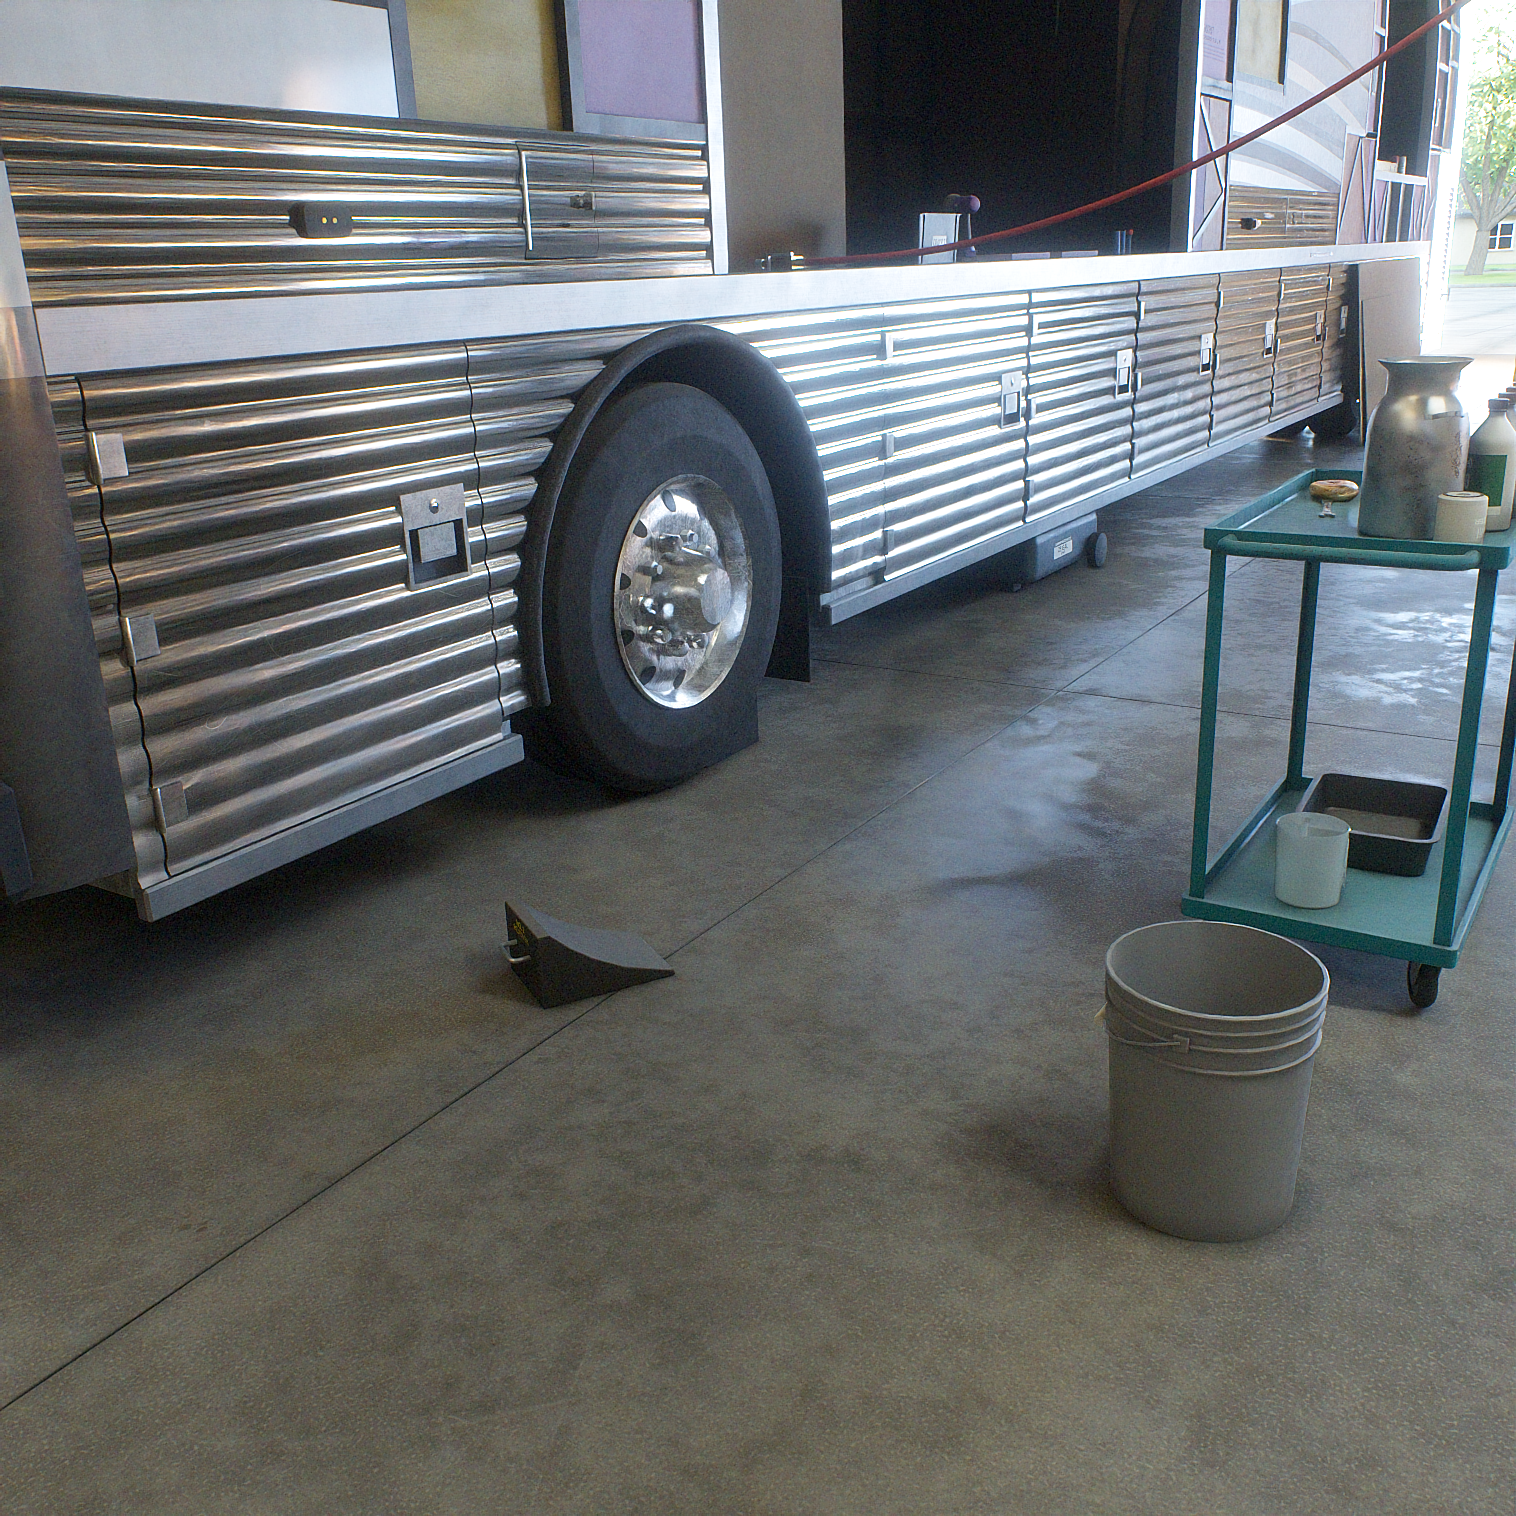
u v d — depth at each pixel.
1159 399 6.593
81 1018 2.772
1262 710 4.337
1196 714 4.323
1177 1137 1.988
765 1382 1.807
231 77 2.375
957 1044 2.565
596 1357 1.859
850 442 4.268
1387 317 10.252
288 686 2.654
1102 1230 2.064
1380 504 2.514
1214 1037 1.912
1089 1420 1.729
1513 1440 1.678
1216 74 6.667
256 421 2.512
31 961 3.016
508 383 3.023
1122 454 6.258
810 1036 2.609
